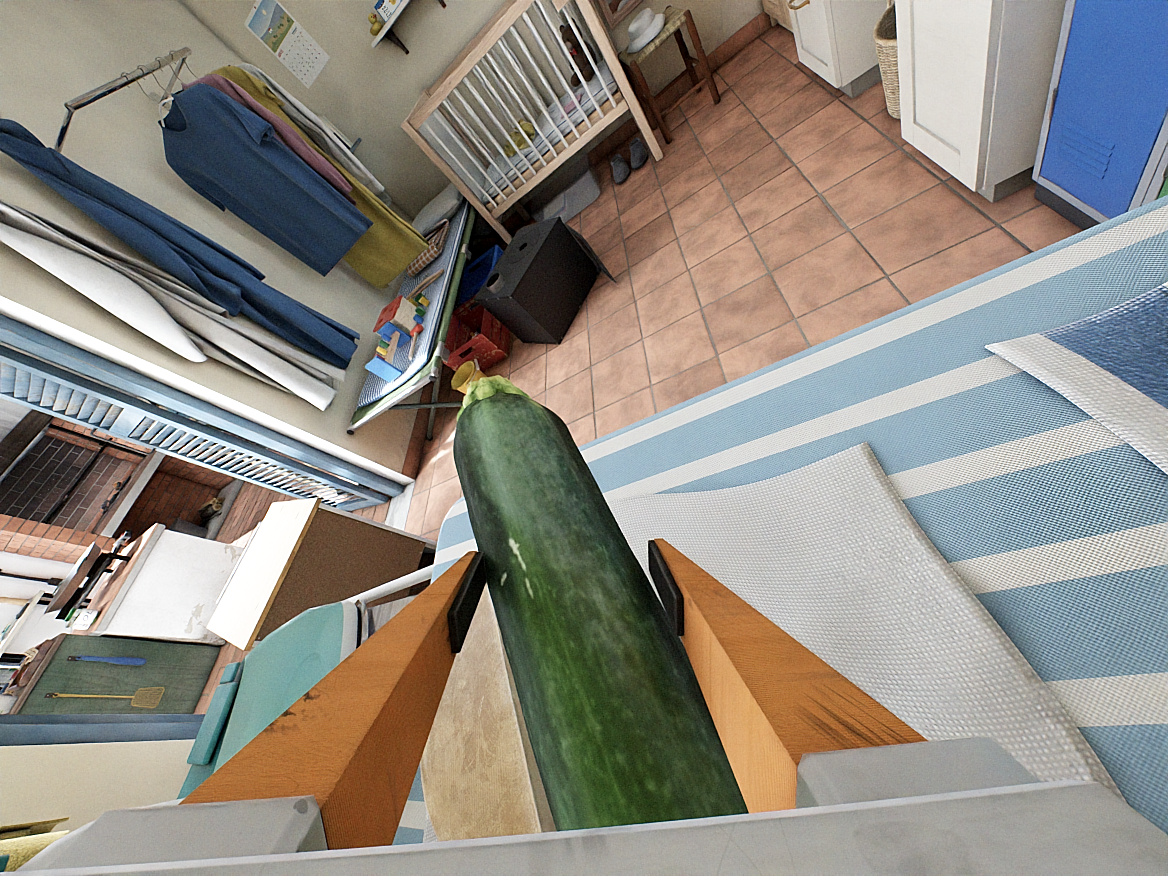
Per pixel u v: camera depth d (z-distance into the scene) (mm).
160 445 1818
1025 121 887
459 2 2076
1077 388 137
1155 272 141
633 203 2166
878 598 144
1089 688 109
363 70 2278
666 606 103
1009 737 112
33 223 1174
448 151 2154
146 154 1635
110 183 1391
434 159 2169
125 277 1306
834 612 149
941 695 123
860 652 139
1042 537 128
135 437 1778
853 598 148
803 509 172
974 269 1000
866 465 166
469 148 2564
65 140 1427
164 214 1476
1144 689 104
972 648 124
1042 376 144
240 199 1728
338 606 331
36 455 3513
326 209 1796
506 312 1899
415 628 81
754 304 1360
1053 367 143
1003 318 162
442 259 2243
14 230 1156
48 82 1445
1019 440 142
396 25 2135
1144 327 135
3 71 1349
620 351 1660
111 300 1296
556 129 2094
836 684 59
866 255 1197
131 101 1659
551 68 2307
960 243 1052
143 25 1815
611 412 1520
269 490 3622
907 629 135
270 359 1614
